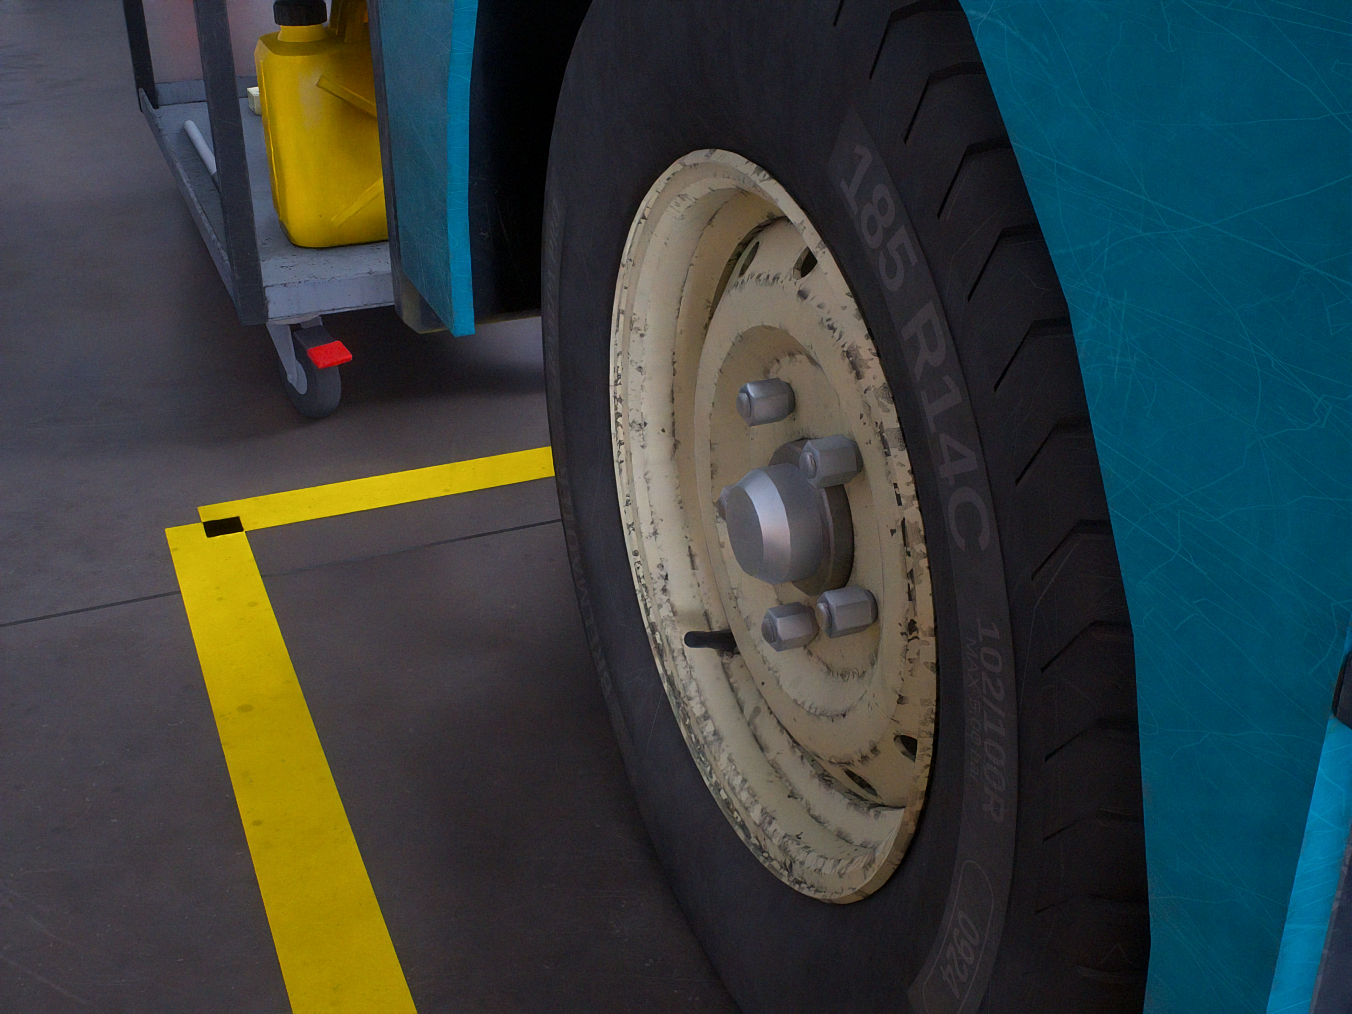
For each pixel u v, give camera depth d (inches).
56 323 80.84
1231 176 14.88
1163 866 17.88
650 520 39.64
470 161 50.40
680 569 39.73
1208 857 17.08
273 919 41.62
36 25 152.09
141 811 45.72
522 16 49.08
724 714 38.32
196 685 51.46
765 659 36.00
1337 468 14.28
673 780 39.03
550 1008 38.80
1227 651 16.17
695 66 29.42
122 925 41.52
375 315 81.48
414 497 63.14
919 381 23.52
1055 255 17.71
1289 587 15.14
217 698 50.73
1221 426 15.64
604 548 41.01
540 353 76.67
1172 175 15.64
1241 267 14.97
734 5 27.25
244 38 145.65
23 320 81.26
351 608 55.67
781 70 26.00
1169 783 17.49
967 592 23.32
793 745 36.95
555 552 59.13
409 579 57.44
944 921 25.95
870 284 24.58
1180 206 15.62
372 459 66.35
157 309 82.53
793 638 34.19
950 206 22.45
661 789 39.49
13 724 49.61
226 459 66.47
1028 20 17.39
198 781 46.95
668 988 39.36
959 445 22.81
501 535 60.34
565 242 38.59
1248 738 16.11
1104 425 17.43
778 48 25.97
